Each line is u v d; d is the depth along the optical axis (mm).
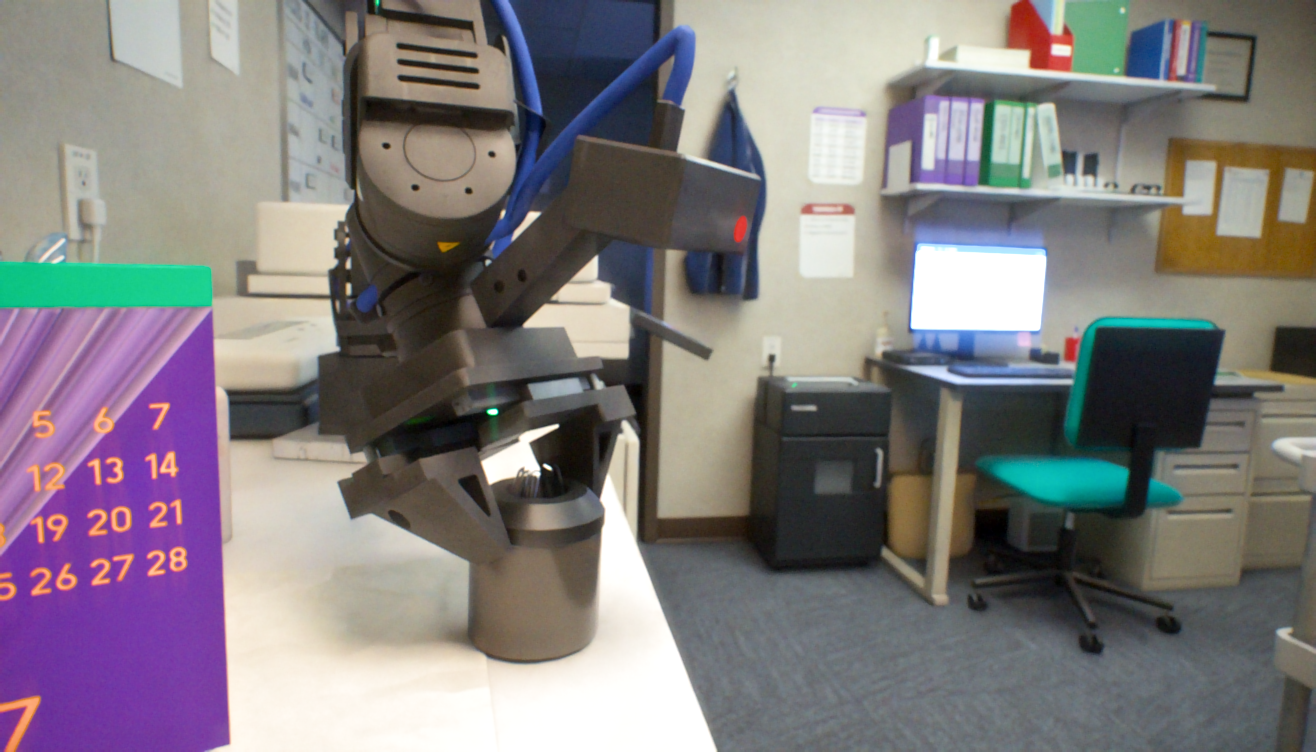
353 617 349
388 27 355
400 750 256
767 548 2722
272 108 1671
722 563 2761
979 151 2640
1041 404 3039
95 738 234
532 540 307
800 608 2415
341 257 585
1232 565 2674
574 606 319
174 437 236
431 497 290
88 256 972
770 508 2695
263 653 314
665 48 270
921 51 2880
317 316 1108
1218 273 3206
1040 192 2710
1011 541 2999
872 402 2635
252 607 355
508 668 311
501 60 296
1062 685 2003
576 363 356
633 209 260
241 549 425
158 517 236
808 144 2852
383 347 336
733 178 282
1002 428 3023
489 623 316
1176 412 2129
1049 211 3053
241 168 1493
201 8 1299
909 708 1878
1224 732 1815
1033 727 1813
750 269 2784
